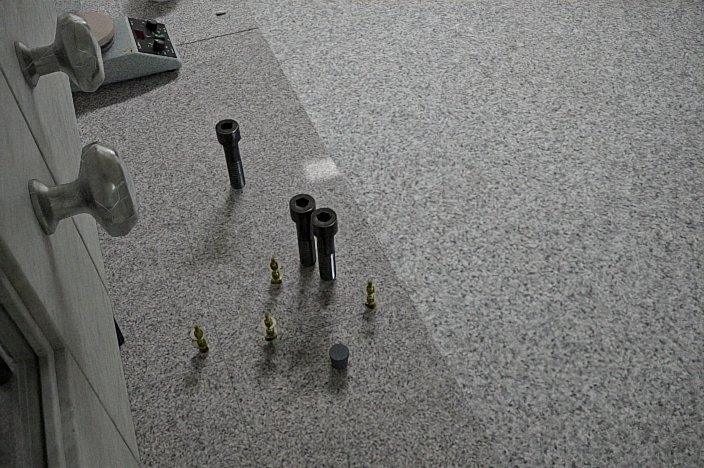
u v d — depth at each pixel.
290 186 1.235
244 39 1.566
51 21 0.473
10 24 0.292
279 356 0.995
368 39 3.185
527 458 1.811
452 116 2.787
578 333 2.071
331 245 1.026
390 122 2.770
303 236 1.051
